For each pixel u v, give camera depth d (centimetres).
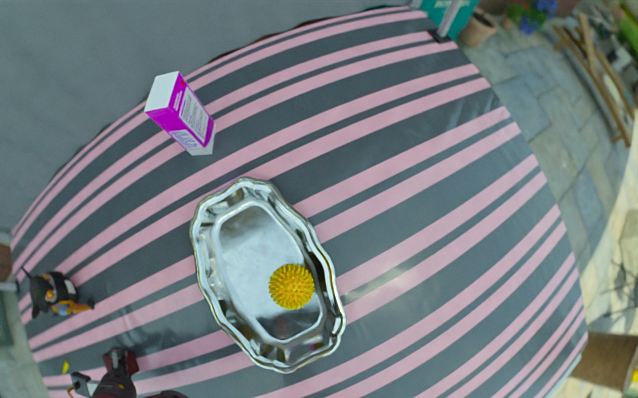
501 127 51.6
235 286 43.0
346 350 40.7
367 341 41.0
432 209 46.6
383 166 48.5
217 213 44.9
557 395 99.4
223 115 50.9
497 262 44.2
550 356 37.9
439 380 38.7
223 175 47.8
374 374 39.5
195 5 38.1
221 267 43.5
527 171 49.1
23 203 42.9
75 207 45.8
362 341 41.0
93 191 46.9
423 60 55.5
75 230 44.4
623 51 165.3
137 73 45.3
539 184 48.4
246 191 44.7
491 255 44.5
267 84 52.8
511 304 42.0
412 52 56.1
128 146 49.5
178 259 43.9
